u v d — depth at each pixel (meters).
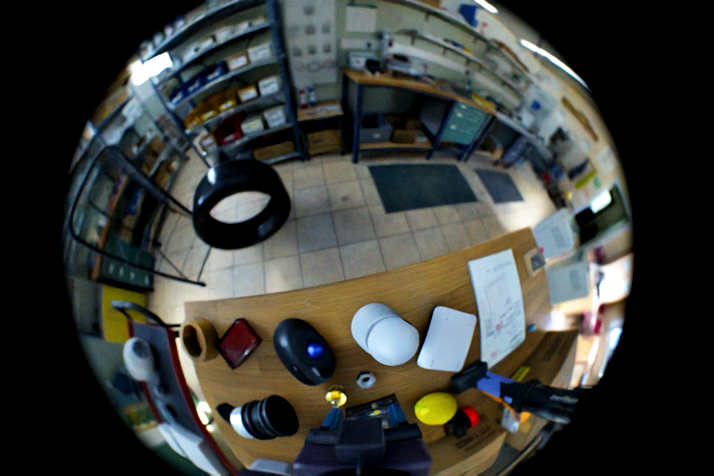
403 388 0.224
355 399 0.218
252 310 0.275
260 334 0.259
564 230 0.431
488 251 0.323
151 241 0.949
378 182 1.397
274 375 0.230
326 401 0.215
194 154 1.734
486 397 0.184
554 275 0.540
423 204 1.330
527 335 0.231
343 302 0.287
